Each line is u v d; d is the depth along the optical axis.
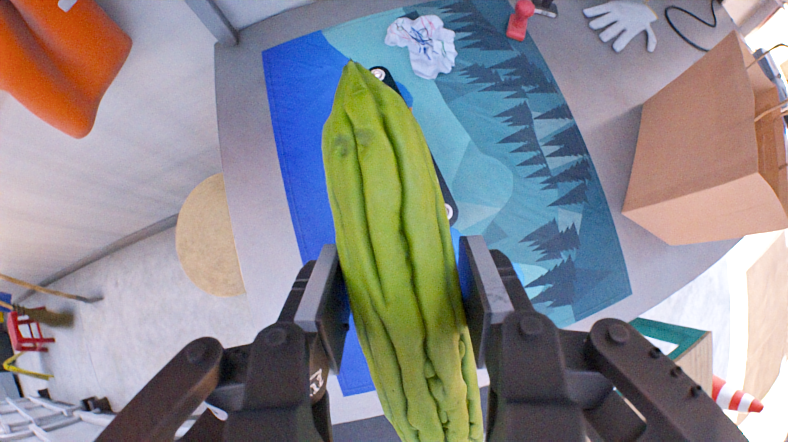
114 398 1.241
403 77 0.429
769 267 1.074
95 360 1.280
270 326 0.063
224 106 0.441
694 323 1.146
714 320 1.131
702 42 0.425
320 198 0.410
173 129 0.678
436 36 0.425
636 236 0.380
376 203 0.073
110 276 1.349
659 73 0.415
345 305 0.092
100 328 1.308
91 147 0.557
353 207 0.074
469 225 0.395
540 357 0.050
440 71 0.415
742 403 0.590
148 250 1.355
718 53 0.206
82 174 0.628
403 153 0.074
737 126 0.175
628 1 0.431
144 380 1.255
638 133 0.401
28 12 0.095
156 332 1.291
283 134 0.426
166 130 0.668
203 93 0.605
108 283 1.344
